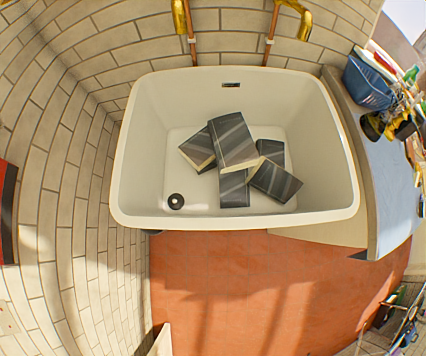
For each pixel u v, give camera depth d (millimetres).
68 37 247
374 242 220
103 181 653
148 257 1096
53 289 298
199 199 595
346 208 272
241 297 974
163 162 627
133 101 392
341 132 317
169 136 677
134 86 409
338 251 967
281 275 987
